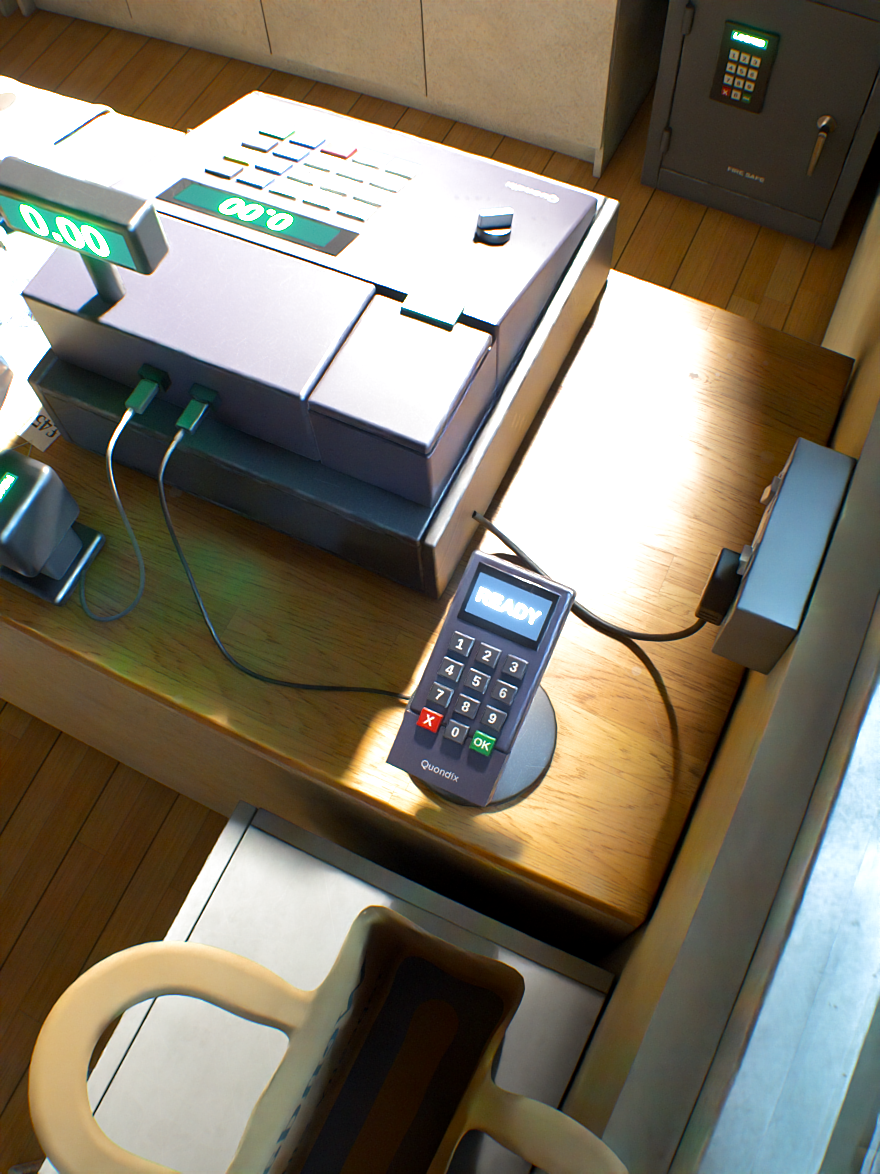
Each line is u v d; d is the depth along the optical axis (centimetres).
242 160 92.5
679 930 62.7
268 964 86.7
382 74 234.0
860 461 71.7
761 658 73.1
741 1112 49.8
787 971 52.5
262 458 87.0
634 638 90.4
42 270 84.5
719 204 229.1
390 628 92.5
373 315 81.0
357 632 92.4
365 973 69.1
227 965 54.5
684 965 58.5
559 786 86.3
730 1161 48.8
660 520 96.0
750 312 218.9
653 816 84.9
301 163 93.8
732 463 98.3
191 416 82.7
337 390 78.2
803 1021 51.4
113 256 74.3
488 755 75.5
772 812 61.9
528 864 83.7
